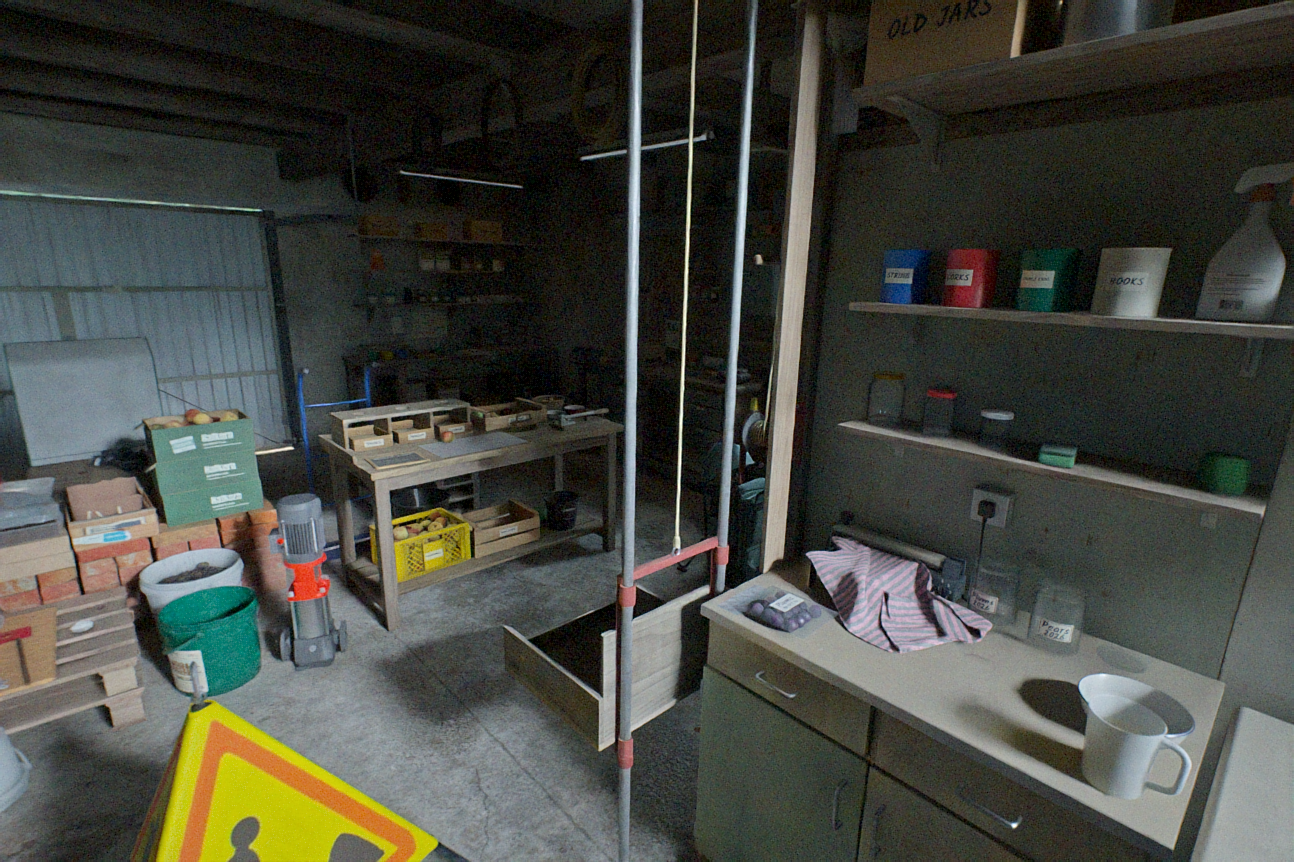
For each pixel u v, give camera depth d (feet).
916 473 5.940
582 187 20.992
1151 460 4.641
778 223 5.449
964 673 4.558
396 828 5.537
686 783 7.168
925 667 4.616
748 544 11.349
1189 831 4.842
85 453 11.955
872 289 5.964
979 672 4.574
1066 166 4.729
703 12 6.642
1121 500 4.812
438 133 10.839
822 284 6.283
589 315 21.798
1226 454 4.048
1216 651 4.549
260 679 8.770
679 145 13.100
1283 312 4.034
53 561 8.974
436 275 21.391
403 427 11.446
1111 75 4.127
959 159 5.247
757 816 5.365
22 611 8.662
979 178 5.162
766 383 15.754
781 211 5.300
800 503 6.833
